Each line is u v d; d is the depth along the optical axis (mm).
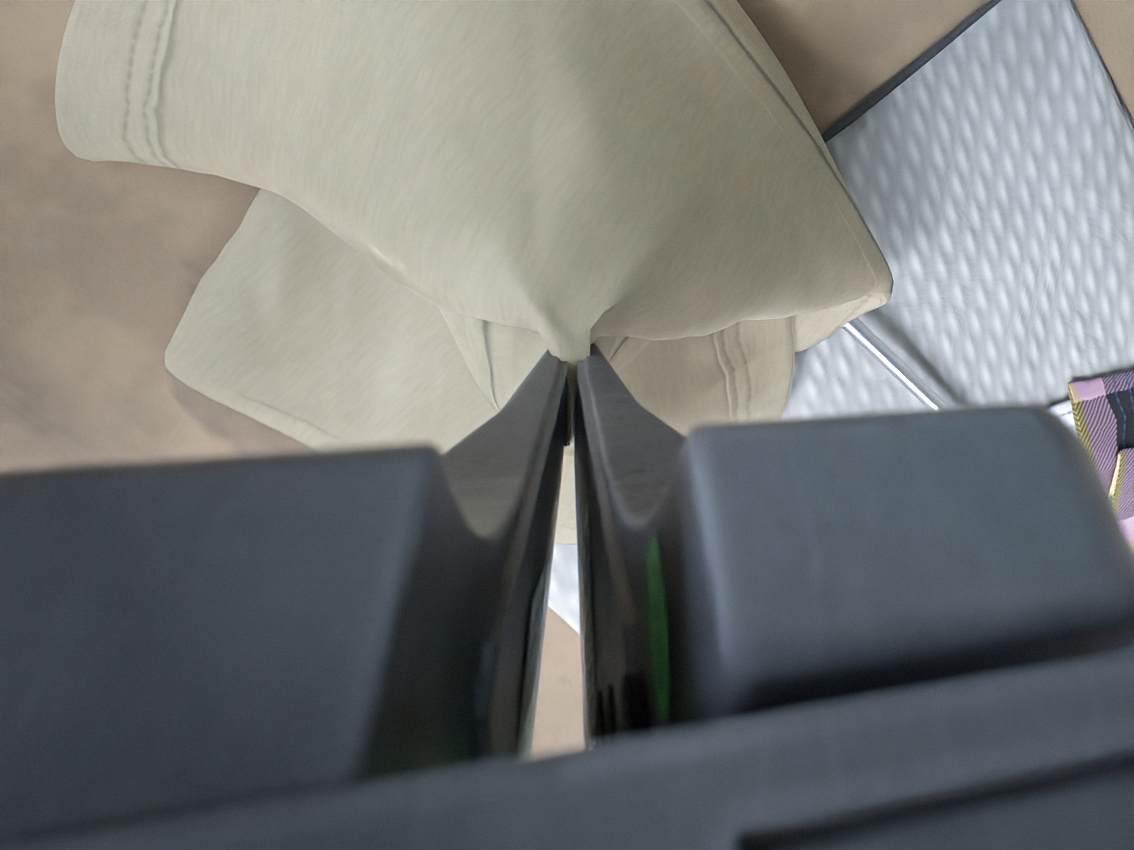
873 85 242
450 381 213
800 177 195
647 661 52
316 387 204
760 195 180
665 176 157
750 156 183
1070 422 279
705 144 171
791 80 234
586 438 99
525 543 70
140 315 196
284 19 169
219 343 192
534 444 90
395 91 153
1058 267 271
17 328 189
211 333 191
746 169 179
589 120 153
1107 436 277
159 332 198
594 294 135
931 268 257
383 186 147
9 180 183
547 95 154
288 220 192
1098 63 263
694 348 207
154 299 196
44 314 190
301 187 163
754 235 173
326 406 206
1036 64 255
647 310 141
